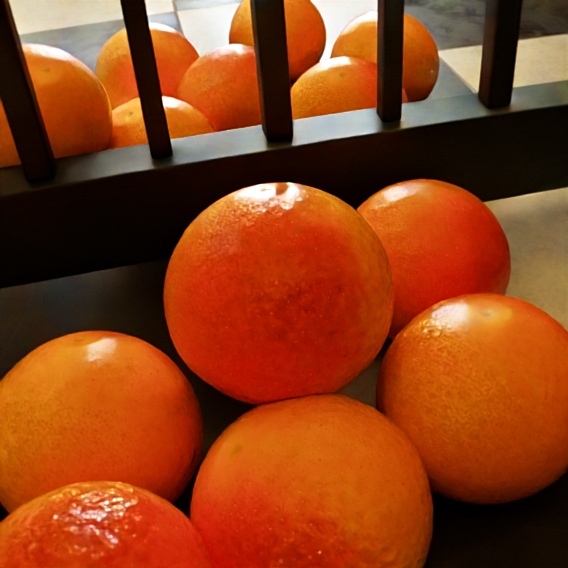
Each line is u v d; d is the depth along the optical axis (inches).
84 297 14.71
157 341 13.53
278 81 12.47
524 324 9.12
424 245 11.17
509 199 16.51
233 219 8.46
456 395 8.76
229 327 8.14
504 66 13.20
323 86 15.89
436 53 18.78
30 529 7.18
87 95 13.49
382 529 7.57
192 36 26.38
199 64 16.81
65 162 13.10
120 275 15.21
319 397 8.61
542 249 14.95
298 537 7.38
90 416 8.75
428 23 25.92
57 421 8.70
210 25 27.21
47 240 13.03
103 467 8.70
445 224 11.25
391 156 13.51
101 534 7.07
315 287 8.05
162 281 14.96
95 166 12.89
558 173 14.60
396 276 11.29
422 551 8.05
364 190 13.85
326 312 8.09
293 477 7.62
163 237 13.53
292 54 20.48
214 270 8.23
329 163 13.32
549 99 13.86
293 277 8.00
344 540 7.41
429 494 8.40
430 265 11.13
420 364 9.18
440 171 13.95
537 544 9.75
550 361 8.84
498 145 13.87
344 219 8.63
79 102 13.31
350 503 7.53
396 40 12.52
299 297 8.01
